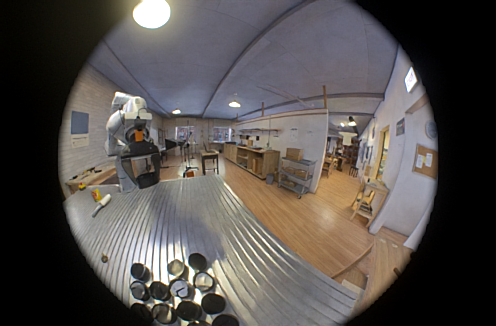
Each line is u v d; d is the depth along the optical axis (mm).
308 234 1002
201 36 573
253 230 390
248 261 229
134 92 1220
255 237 340
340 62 652
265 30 537
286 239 987
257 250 276
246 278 164
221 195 652
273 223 1304
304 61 998
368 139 2279
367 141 2442
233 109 4731
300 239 948
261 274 183
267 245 306
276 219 1388
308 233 1020
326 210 1432
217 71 1544
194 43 669
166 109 3499
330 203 1620
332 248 657
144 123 159
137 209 308
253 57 1047
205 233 331
